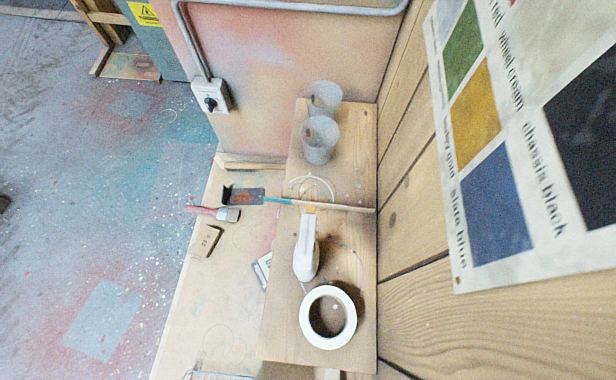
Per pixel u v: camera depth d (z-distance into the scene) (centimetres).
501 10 26.4
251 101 95.1
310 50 74.4
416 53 51.9
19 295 183.2
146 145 230.6
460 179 30.4
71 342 172.1
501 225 23.2
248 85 88.5
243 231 113.0
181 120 241.3
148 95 252.6
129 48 277.0
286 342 58.4
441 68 39.0
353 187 73.3
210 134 235.4
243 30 71.4
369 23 66.1
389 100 70.0
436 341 33.3
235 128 110.5
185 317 99.9
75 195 211.9
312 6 61.4
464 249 28.4
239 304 101.7
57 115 242.6
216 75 86.2
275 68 81.1
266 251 109.6
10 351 170.6
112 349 170.4
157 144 231.0
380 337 57.2
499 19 26.6
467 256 27.7
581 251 16.4
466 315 27.6
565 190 17.7
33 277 187.7
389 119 67.8
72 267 190.2
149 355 169.0
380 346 56.6
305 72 81.2
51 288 184.8
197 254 109.1
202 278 105.4
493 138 25.2
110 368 166.5
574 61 18.0
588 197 16.2
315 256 53.9
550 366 18.2
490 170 25.2
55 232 200.1
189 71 86.1
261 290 103.6
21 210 206.9
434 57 42.1
